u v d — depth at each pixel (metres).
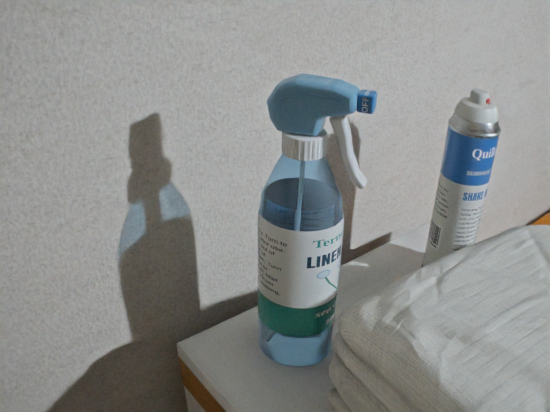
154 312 0.567
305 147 0.413
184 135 0.499
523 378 0.345
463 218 0.589
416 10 0.629
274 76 0.537
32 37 0.368
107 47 0.412
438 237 0.615
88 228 0.472
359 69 0.611
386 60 0.633
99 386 0.559
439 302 0.417
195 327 0.618
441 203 0.597
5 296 0.442
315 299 0.472
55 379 0.515
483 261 0.467
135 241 0.513
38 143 0.408
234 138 0.539
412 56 0.661
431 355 0.367
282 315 0.483
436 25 0.666
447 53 0.706
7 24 0.351
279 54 0.528
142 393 0.607
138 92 0.448
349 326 0.418
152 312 0.565
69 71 0.400
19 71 0.373
